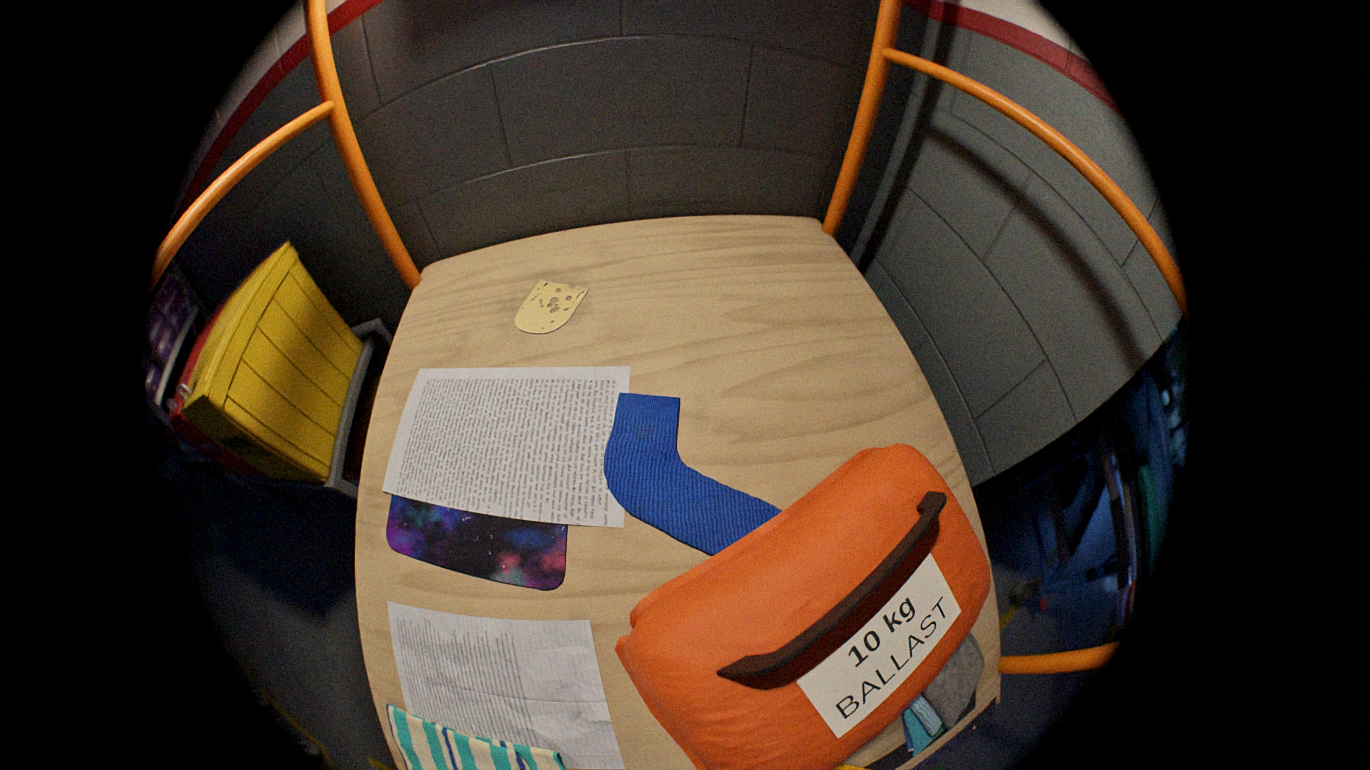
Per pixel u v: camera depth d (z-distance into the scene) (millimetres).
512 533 325
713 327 493
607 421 408
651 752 187
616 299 522
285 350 329
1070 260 192
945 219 457
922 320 600
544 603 287
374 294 610
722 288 540
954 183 398
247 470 331
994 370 408
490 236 604
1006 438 379
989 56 148
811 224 677
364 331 640
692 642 191
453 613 263
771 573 222
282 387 317
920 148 446
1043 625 376
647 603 251
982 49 151
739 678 164
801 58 369
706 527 337
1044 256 246
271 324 285
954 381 522
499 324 494
